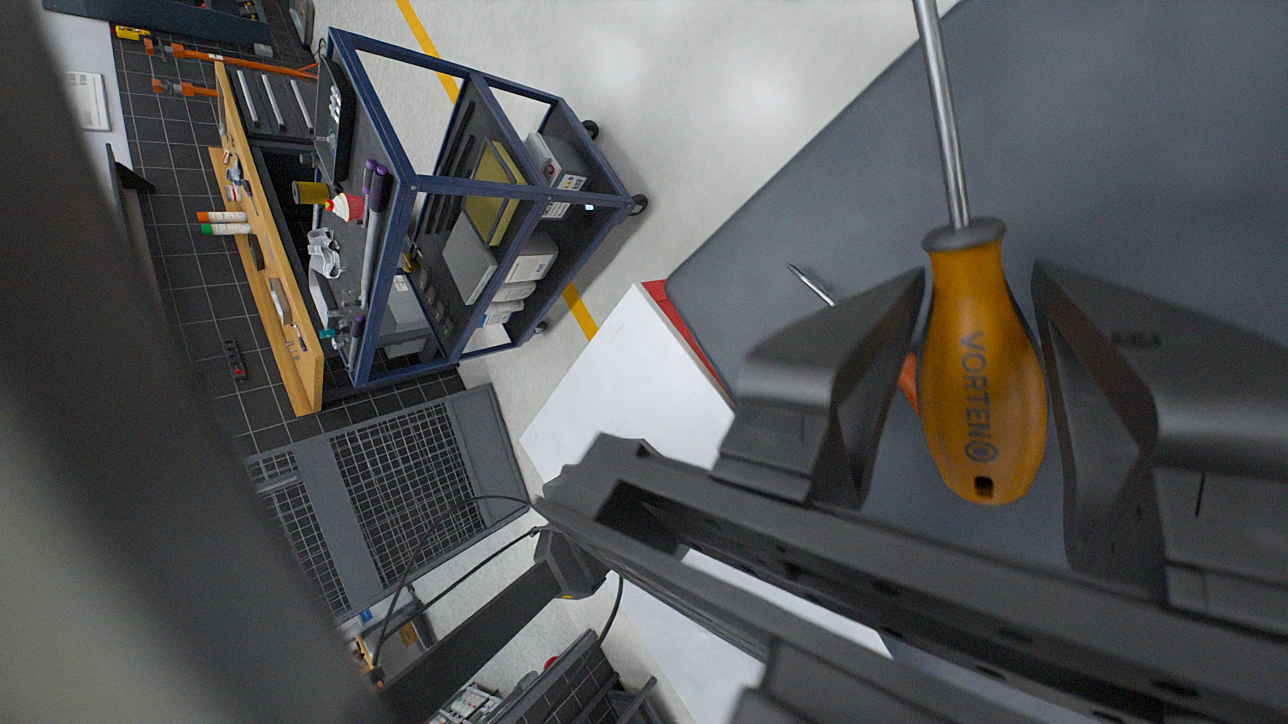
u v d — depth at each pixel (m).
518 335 1.862
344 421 2.257
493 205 1.108
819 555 0.057
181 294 2.030
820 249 0.202
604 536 0.061
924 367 0.112
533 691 2.115
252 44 3.059
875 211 0.182
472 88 1.123
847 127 0.181
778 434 0.073
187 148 2.395
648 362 0.522
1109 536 0.054
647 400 0.539
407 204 0.804
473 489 2.360
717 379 0.484
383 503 2.178
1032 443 0.101
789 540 0.060
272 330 2.224
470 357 1.700
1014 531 0.174
